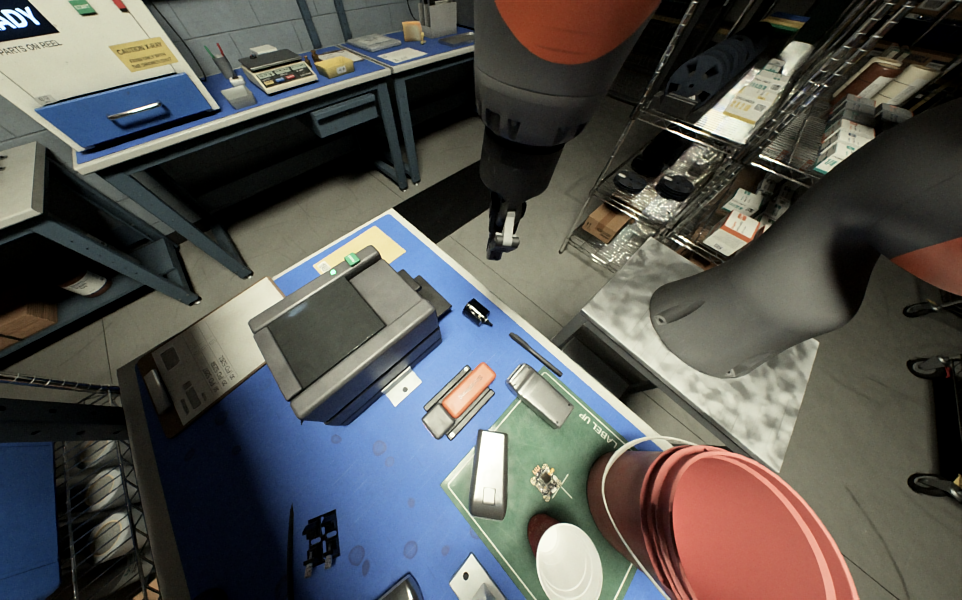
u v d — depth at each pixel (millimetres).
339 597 321
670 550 215
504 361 502
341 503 376
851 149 723
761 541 257
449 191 2146
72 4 707
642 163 1392
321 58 1495
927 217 216
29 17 677
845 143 754
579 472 400
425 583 330
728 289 395
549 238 1879
